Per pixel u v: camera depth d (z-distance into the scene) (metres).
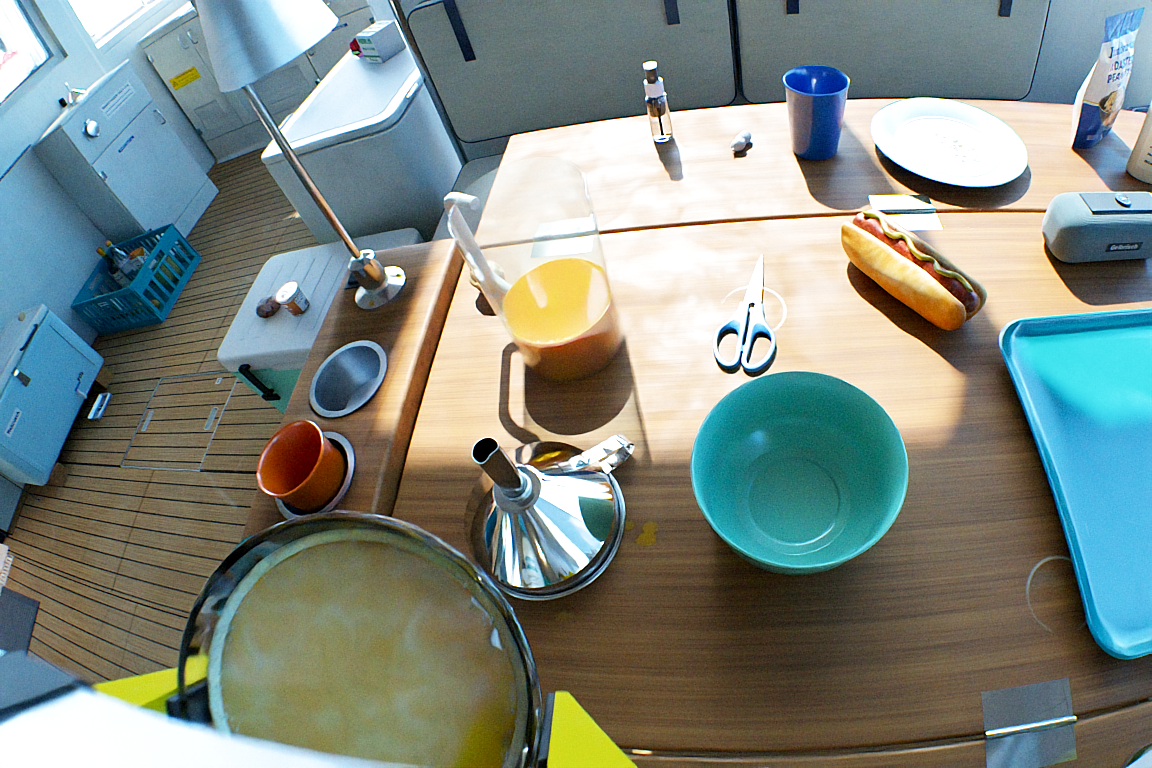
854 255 0.508
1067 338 0.440
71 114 1.674
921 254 0.470
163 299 2.161
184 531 1.421
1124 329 0.429
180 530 1.426
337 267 1.341
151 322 2.071
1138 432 0.378
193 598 1.287
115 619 1.283
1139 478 0.358
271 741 0.095
